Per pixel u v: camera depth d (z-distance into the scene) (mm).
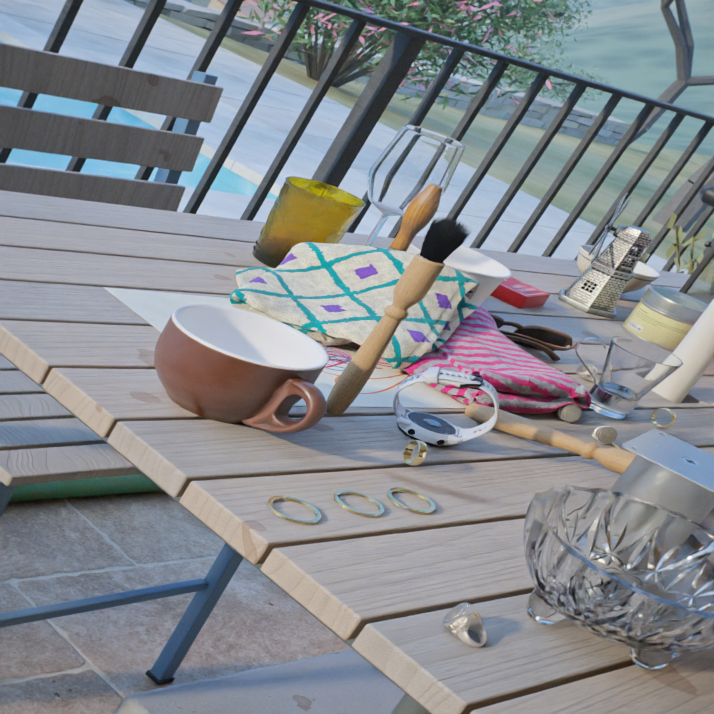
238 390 840
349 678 1756
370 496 838
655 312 1535
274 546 741
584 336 1467
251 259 1295
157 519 2114
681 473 818
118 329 979
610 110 2408
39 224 1163
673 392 1346
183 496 781
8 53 1424
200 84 1628
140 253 1184
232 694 1630
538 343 1289
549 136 2352
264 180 2016
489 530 859
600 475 1038
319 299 1147
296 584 720
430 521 840
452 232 896
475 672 678
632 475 846
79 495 2067
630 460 983
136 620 1815
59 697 1597
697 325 1329
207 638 1833
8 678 1600
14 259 1049
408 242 1239
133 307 1035
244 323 926
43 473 1265
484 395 1065
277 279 1159
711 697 741
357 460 895
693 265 2507
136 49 1708
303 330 1104
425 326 1137
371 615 697
